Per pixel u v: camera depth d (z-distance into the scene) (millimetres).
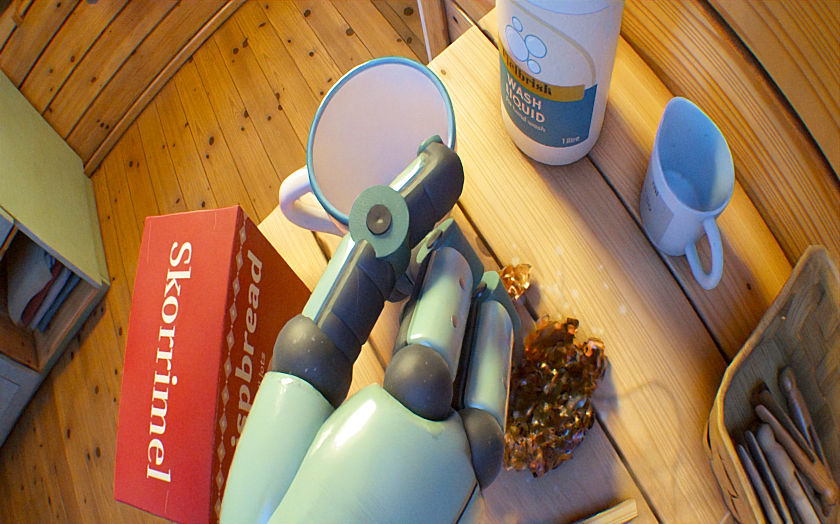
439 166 114
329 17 1443
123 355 1236
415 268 137
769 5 213
